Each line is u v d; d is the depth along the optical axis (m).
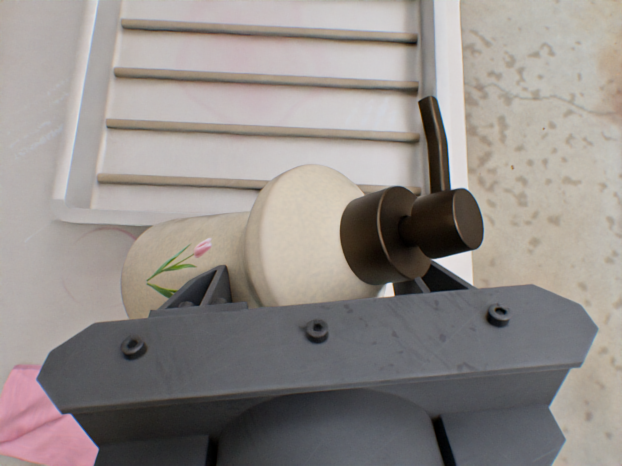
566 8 1.654
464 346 0.083
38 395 0.453
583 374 1.354
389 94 0.542
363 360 0.082
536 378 0.099
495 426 0.103
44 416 0.438
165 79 0.538
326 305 0.094
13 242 0.490
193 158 0.516
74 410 0.079
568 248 1.443
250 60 0.547
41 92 0.532
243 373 0.082
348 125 0.531
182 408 0.097
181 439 0.105
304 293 0.137
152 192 0.505
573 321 0.086
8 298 0.476
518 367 0.079
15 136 0.518
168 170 0.511
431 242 0.121
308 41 0.556
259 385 0.079
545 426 0.102
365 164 0.521
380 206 0.128
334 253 0.137
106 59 0.520
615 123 1.552
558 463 1.295
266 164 0.517
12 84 0.533
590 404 1.335
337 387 0.080
